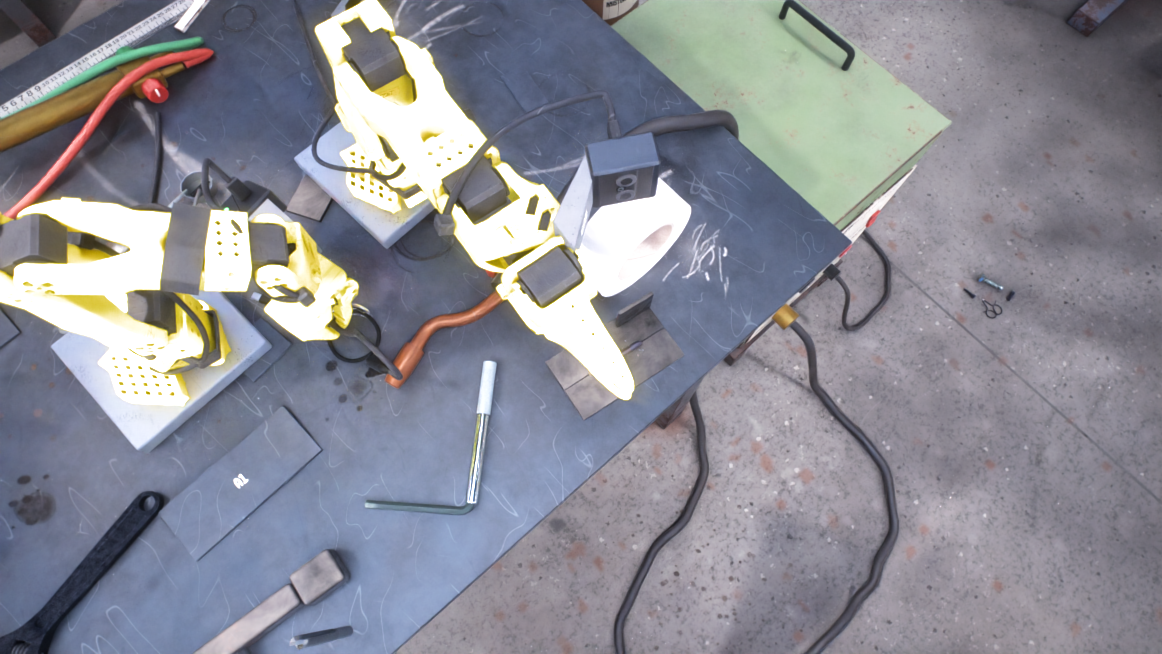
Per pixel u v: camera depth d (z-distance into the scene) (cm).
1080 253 168.6
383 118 46.7
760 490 147.9
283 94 79.4
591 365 42.7
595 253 62.5
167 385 63.4
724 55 113.3
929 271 166.4
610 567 142.1
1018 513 146.9
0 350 68.3
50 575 61.1
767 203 75.1
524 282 40.3
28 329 69.1
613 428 66.3
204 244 47.2
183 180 73.7
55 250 43.8
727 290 71.5
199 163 76.0
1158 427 153.7
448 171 44.3
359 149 72.2
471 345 69.1
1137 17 194.7
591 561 142.5
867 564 142.9
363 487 64.1
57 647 59.2
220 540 62.1
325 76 80.3
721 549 143.6
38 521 62.7
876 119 109.3
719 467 149.5
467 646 136.7
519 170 76.2
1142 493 148.7
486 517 63.3
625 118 78.8
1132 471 150.3
